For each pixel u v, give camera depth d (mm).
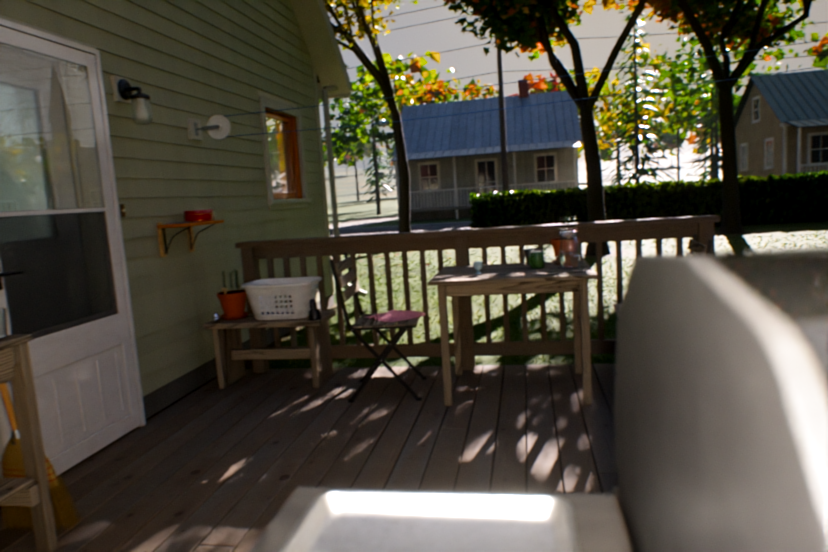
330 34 6525
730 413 248
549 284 3325
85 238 3126
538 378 3900
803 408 189
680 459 338
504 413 3328
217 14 4707
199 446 3152
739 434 238
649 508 439
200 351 4256
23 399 2156
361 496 592
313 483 2649
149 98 3509
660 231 3868
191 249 4150
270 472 2787
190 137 4220
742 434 235
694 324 297
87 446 3070
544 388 3697
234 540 2237
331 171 7040
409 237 4110
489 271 3655
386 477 2659
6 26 2691
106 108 3391
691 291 300
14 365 2144
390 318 3778
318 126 6867
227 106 4805
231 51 4909
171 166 4001
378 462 2816
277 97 5808
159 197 3860
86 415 3085
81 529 2390
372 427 3253
